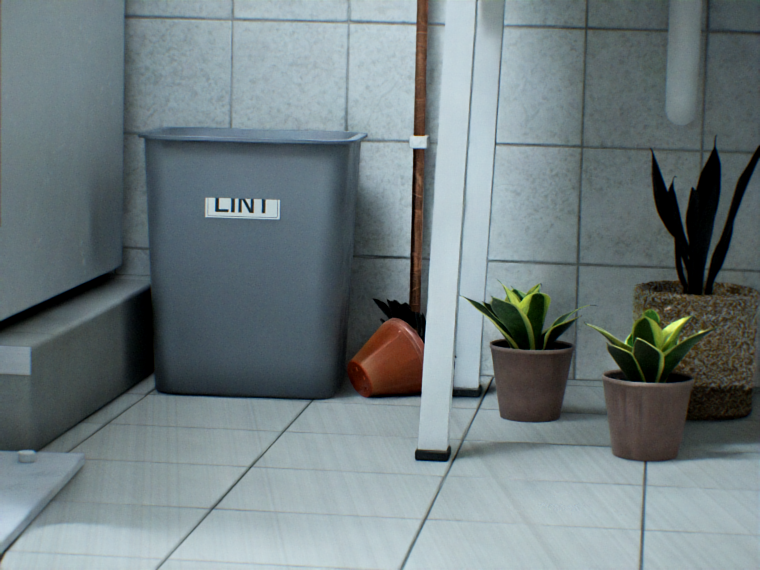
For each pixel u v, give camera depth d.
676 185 2.906
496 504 2.195
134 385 2.833
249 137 2.904
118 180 2.907
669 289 2.793
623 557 1.992
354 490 2.245
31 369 2.351
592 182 2.919
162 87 2.970
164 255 2.739
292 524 2.089
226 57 2.956
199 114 2.969
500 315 2.623
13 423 2.355
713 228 2.907
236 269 2.733
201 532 2.049
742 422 2.674
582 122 2.913
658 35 2.886
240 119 2.963
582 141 2.916
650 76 2.894
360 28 2.930
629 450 2.427
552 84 2.910
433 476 2.323
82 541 2.004
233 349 2.750
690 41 2.536
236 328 2.745
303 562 1.946
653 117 2.900
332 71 2.941
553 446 2.500
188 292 2.743
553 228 2.932
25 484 2.171
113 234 2.892
